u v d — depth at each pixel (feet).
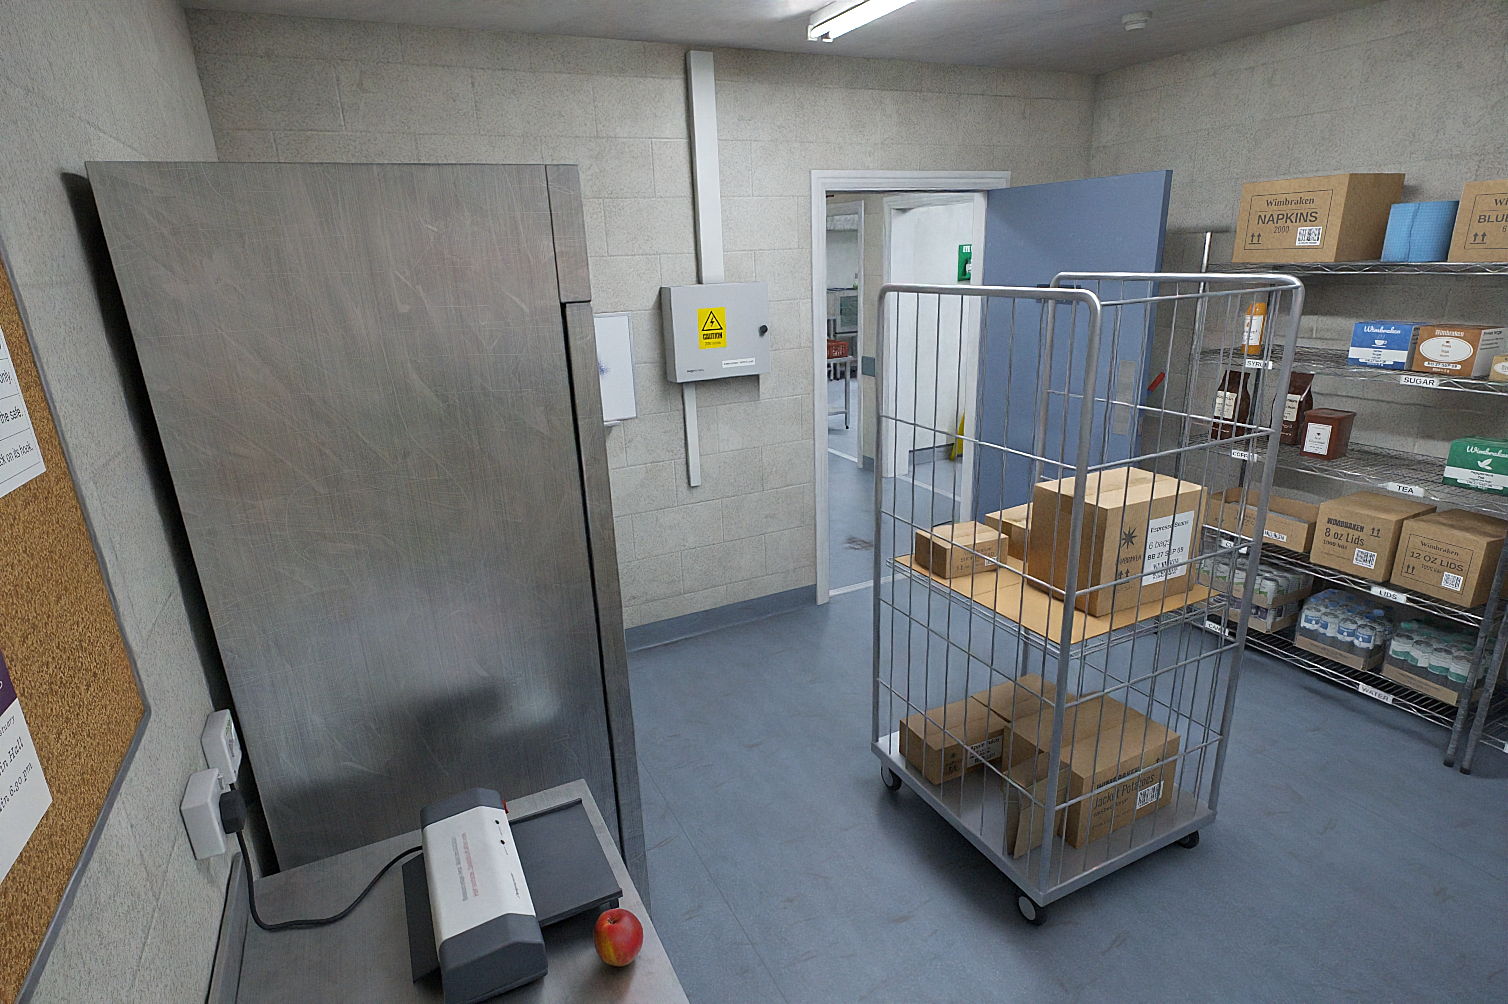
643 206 10.875
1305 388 10.651
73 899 2.234
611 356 11.188
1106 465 5.844
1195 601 7.097
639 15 9.199
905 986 6.712
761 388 12.398
